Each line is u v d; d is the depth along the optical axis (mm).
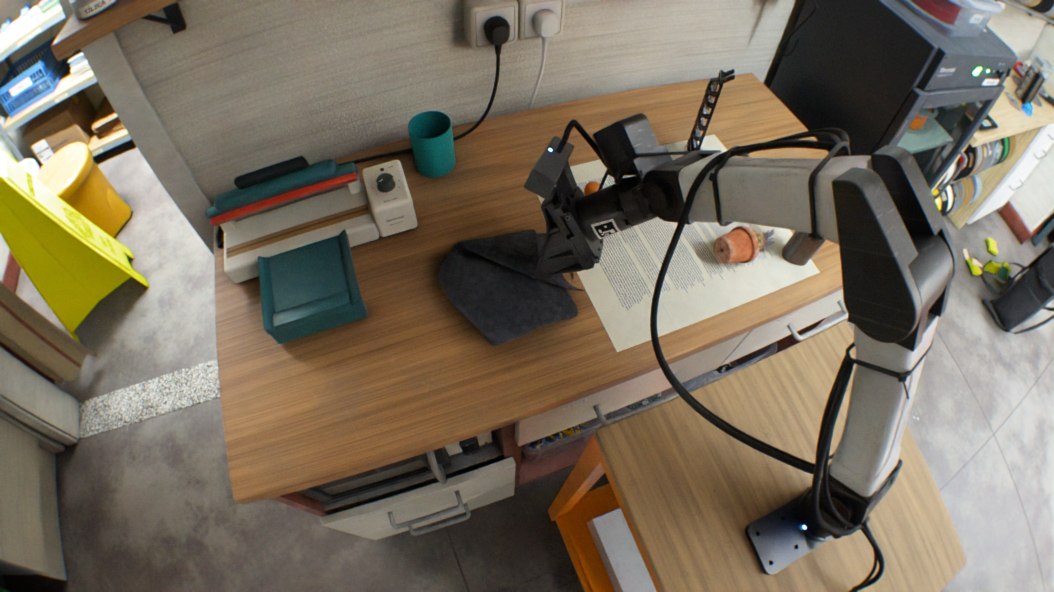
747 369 641
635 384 748
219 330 683
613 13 870
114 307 1633
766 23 1003
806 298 741
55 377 1334
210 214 650
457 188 837
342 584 1209
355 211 748
